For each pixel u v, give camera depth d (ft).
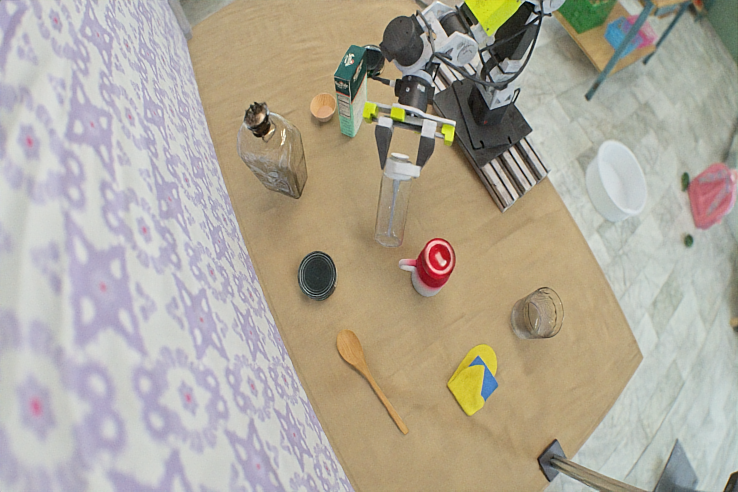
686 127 5.901
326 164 2.377
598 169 4.622
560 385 1.962
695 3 7.658
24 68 0.346
